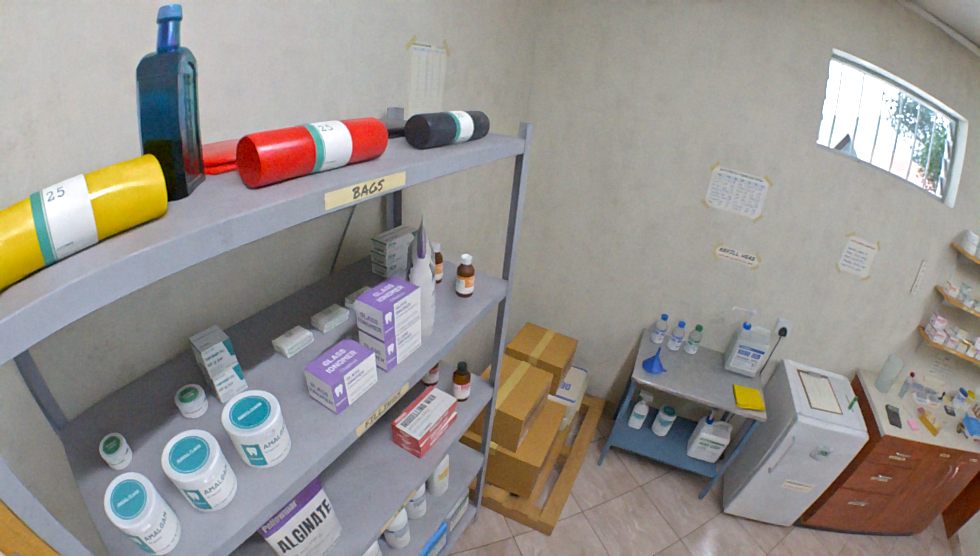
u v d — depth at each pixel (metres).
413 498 1.075
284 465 0.481
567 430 2.134
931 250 1.134
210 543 0.331
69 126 0.343
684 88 1.593
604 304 2.191
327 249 1.014
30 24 0.187
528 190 2.168
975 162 0.815
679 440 1.954
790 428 1.331
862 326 1.468
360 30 0.869
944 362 1.159
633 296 2.088
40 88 0.261
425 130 0.634
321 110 0.855
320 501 0.632
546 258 2.266
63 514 0.316
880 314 1.393
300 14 0.698
